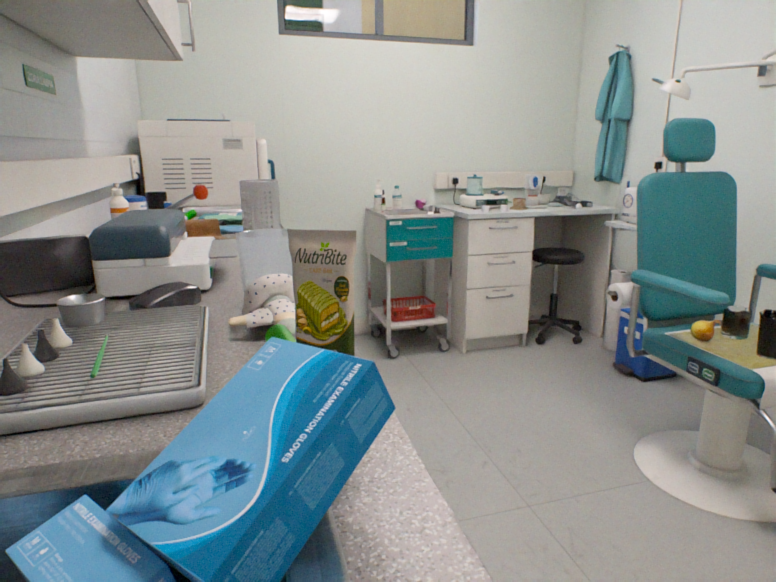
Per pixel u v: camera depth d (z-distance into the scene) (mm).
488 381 2775
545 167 3585
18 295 1017
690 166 2691
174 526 335
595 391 2660
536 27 3325
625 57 3000
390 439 510
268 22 2884
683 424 2339
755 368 1616
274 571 340
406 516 403
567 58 3436
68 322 746
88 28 1288
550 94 3464
